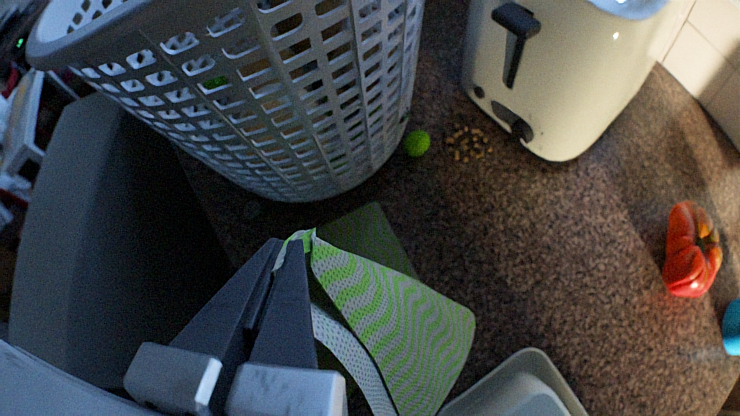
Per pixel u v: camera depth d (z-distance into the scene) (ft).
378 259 1.058
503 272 0.993
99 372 1.919
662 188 0.992
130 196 2.547
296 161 0.778
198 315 0.221
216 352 0.193
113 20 0.262
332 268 0.356
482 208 1.073
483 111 1.147
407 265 1.039
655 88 1.147
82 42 0.271
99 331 2.022
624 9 0.537
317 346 0.901
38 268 1.865
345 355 0.343
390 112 0.835
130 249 2.517
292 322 0.222
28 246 1.970
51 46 0.294
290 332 0.214
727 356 0.702
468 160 1.139
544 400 0.669
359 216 1.116
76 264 1.841
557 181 1.068
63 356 1.575
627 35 0.553
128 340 2.335
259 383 0.168
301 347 0.203
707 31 0.811
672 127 1.069
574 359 0.860
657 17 0.540
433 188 1.120
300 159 0.774
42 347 1.618
